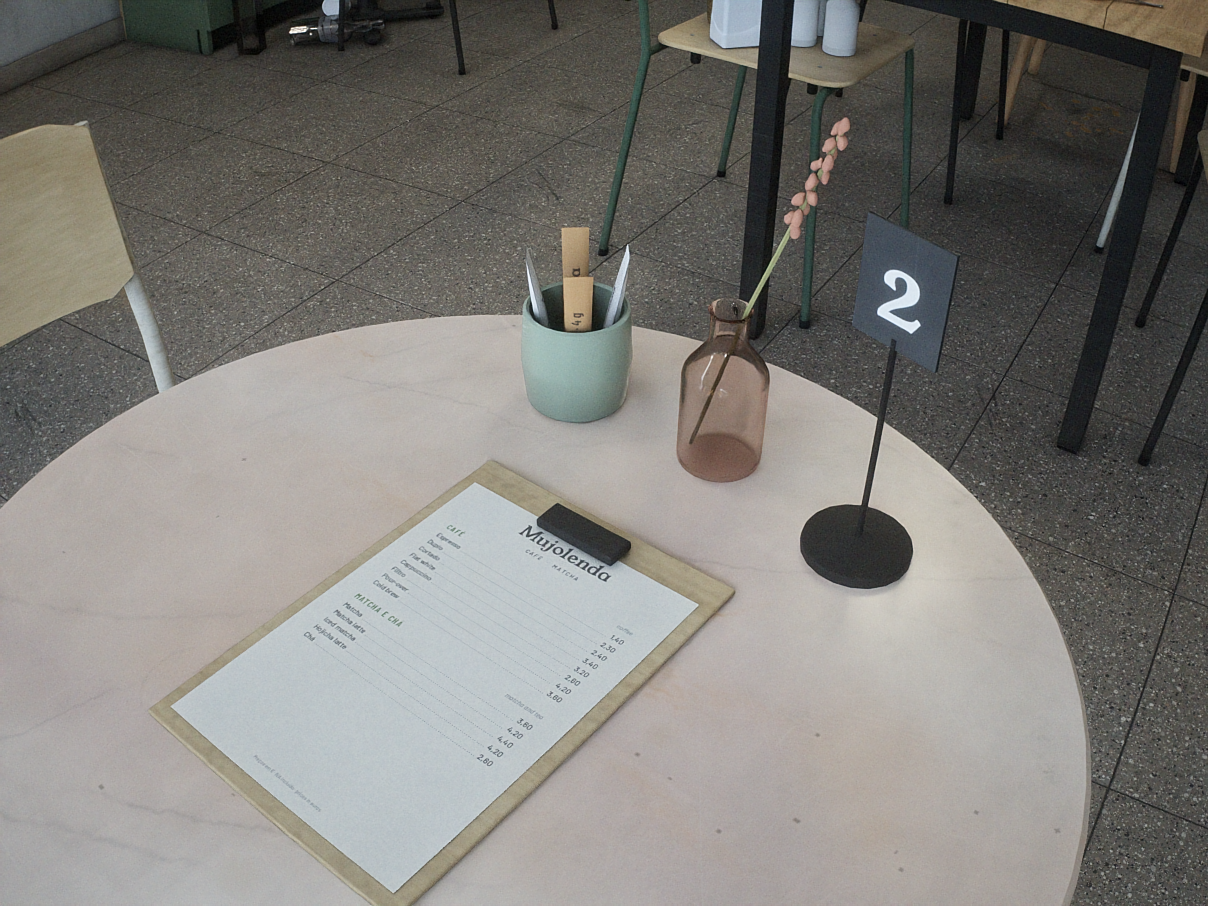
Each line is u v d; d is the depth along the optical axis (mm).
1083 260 2412
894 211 2560
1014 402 2000
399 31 3499
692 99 3047
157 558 612
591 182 2642
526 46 3371
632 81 3146
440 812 488
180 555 614
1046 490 1815
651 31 3488
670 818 492
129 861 465
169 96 3125
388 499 652
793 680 552
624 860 475
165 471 669
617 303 682
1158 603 1615
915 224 2512
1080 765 508
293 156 2770
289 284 2291
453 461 678
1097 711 1463
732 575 608
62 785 493
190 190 2637
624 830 487
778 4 1758
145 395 2000
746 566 613
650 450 687
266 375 745
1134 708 1464
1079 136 2959
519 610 581
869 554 607
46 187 922
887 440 696
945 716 533
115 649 560
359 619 575
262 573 605
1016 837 479
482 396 728
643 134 2859
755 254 2035
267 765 504
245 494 654
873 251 530
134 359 2088
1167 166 2841
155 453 682
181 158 2783
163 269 2347
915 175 2711
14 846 465
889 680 551
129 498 650
